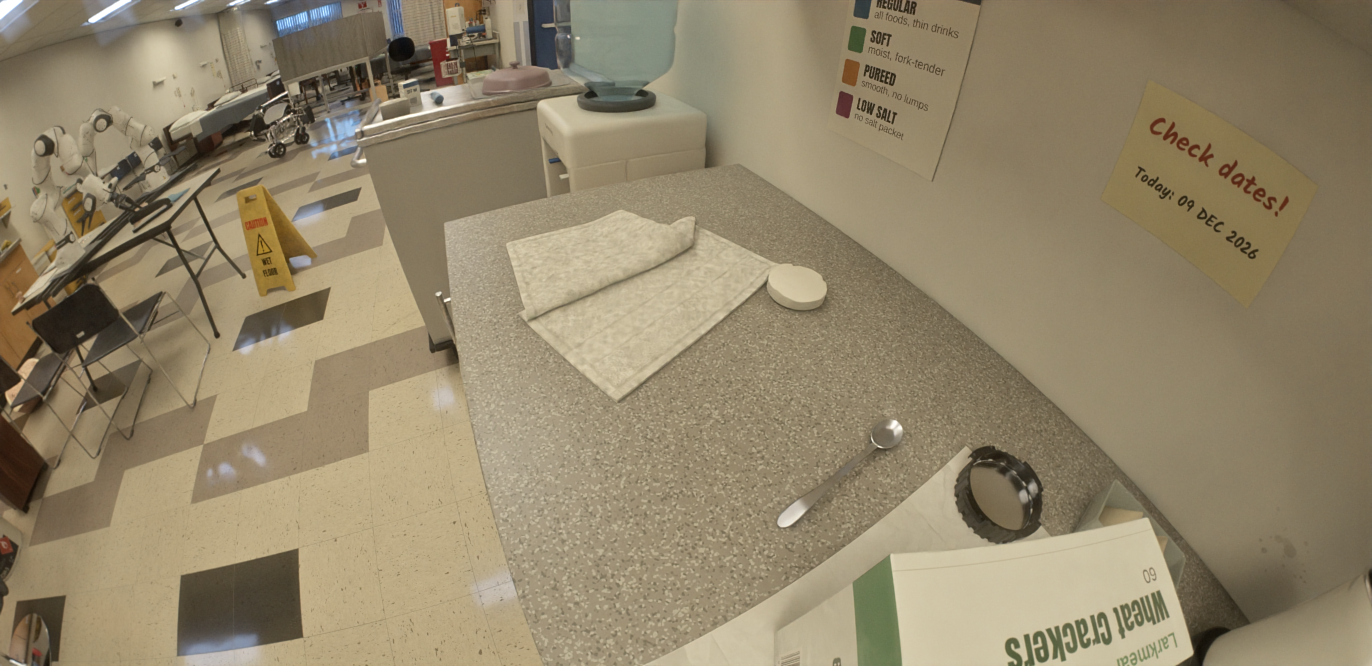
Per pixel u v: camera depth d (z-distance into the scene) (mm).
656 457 365
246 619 692
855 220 670
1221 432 220
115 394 1096
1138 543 113
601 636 247
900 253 606
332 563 921
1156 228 268
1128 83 251
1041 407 410
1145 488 306
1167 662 68
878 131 568
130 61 2389
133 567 604
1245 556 170
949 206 506
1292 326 144
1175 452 272
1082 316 371
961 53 408
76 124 1606
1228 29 136
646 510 326
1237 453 200
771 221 701
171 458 986
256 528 922
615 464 357
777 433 389
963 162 466
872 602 131
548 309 489
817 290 534
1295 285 138
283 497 1035
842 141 640
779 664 221
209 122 3890
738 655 240
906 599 115
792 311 526
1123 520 254
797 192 777
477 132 1111
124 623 444
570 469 350
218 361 1424
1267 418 169
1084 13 261
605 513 322
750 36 740
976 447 373
